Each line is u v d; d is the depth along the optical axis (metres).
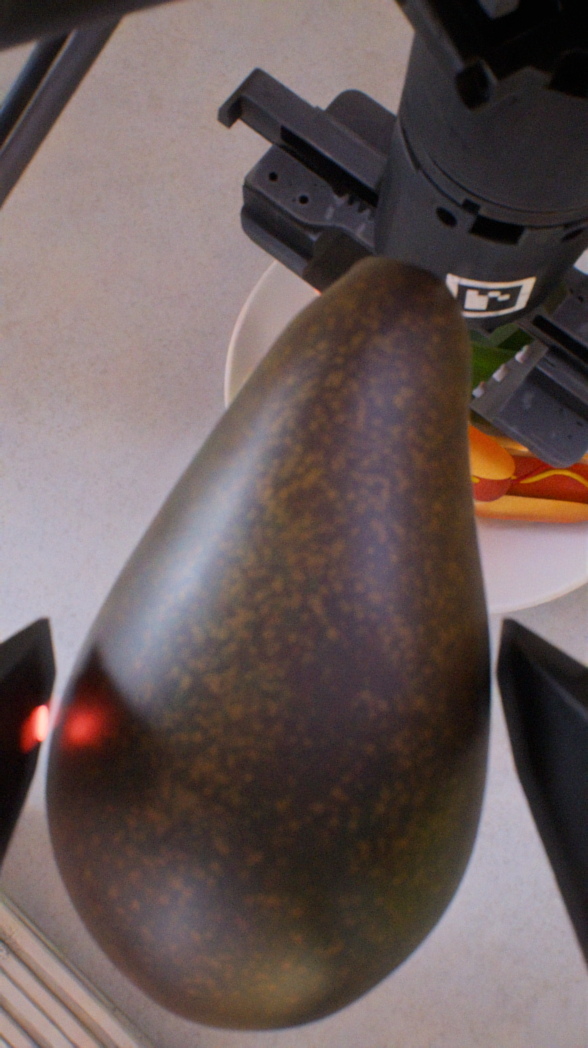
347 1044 0.423
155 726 0.107
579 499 0.469
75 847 0.116
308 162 0.264
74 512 0.494
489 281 0.210
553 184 0.166
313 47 0.600
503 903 0.445
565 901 0.104
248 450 0.114
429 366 0.113
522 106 0.147
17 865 0.439
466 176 0.173
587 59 0.139
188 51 0.594
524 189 0.169
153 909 0.108
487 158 0.164
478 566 0.119
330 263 0.285
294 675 0.104
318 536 0.107
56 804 0.120
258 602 0.106
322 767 0.103
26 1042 0.398
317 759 0.103
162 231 0.551
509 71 0.138
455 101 0.158
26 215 0.549
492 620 0.488
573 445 0.259
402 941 0.111
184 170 0.565
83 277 0.539
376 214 0.239
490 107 0.152
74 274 0.539
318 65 0.596
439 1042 0.425
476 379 0.440
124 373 0.521
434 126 0.169
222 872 0.103
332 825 0.103
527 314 0.241
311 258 0.268
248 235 0.274
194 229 0.553
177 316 0.534
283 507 0.109
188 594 0.110
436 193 0.186
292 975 0.106
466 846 0.117
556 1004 0.433
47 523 0.492
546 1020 0.431
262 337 0.500
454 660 0.111
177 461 0.506
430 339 0.113
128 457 0.506
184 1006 0.114
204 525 0.114
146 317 0.533
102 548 0.489
